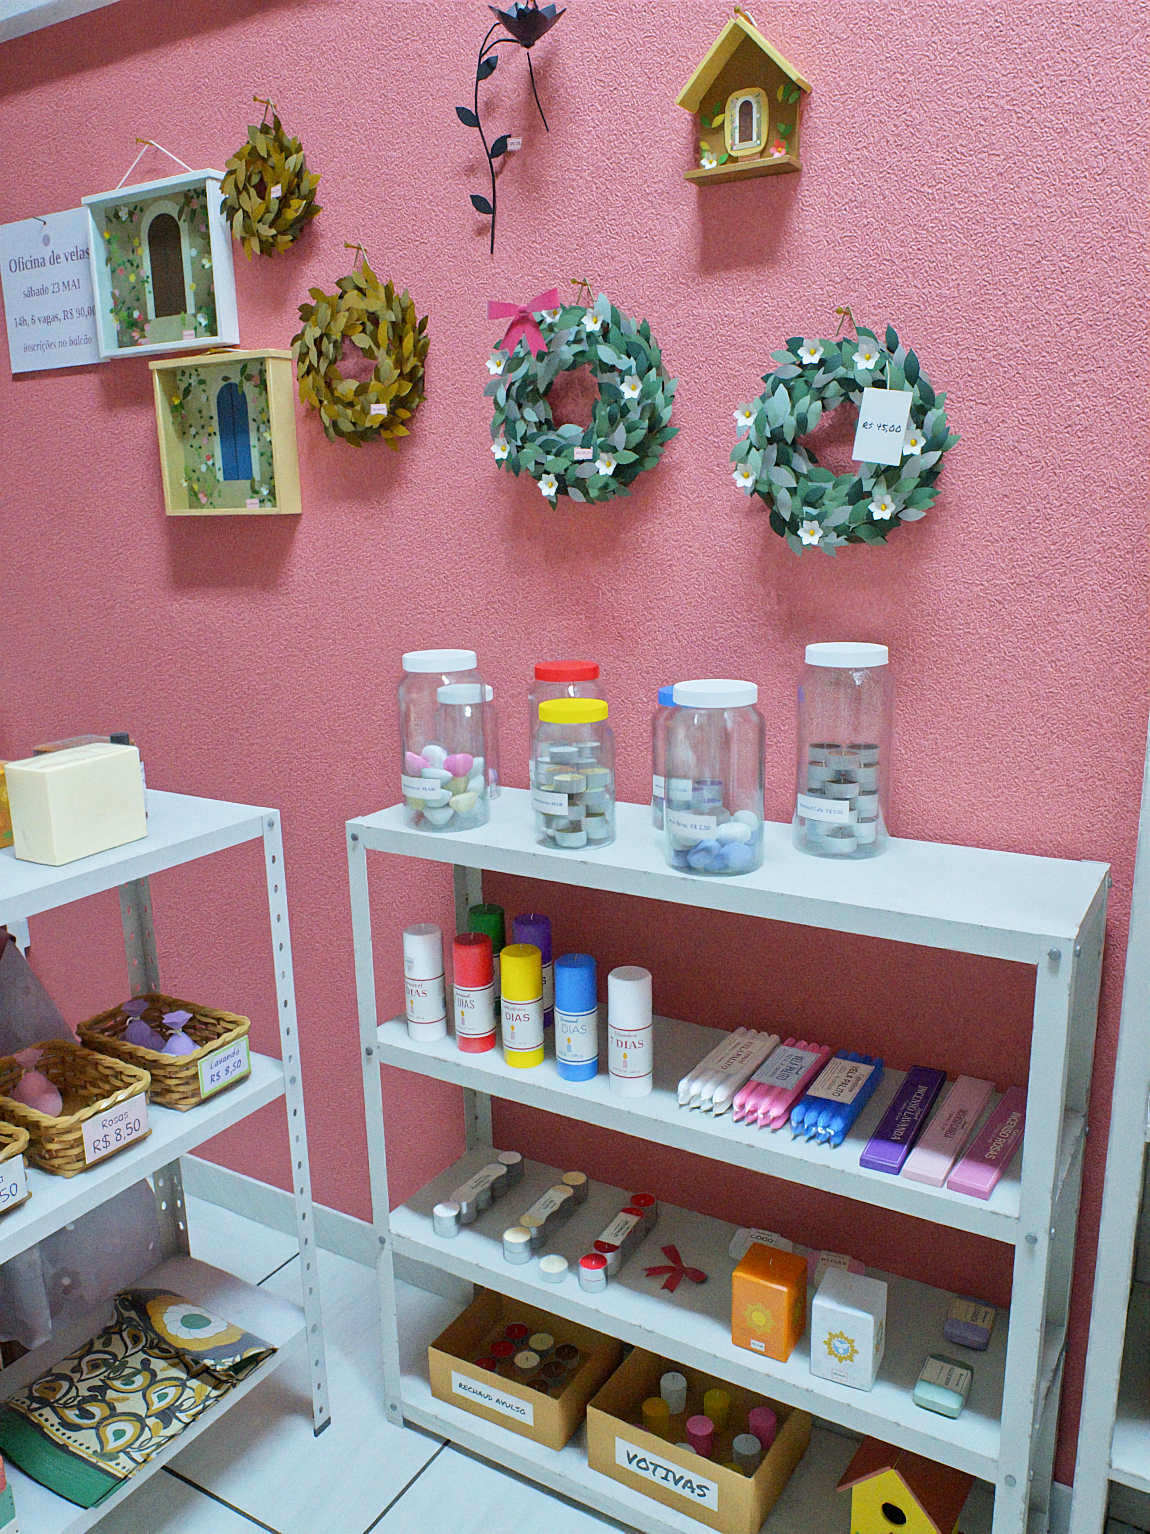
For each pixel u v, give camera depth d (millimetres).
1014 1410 1213
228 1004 2154
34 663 2239
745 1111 1364
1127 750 1281
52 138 1927
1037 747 1329
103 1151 1360
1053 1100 1124
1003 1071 1428
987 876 1266
